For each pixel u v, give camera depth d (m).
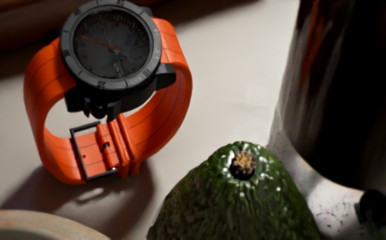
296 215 0.336
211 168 0.331
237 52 0.481
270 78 0.474
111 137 0.439
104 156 0.437
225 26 0.489
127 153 0.435
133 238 0.422
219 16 0.492
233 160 0.328
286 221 0.331
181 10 0.492
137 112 0.445
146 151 0.435
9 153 0.439
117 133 0.439
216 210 0.325
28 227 0.300
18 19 0.454
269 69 0.477
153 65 0.388
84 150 0.437
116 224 0.425
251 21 0.492
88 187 0.433
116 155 0.434
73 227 0.331
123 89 0.381
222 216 0.324
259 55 0.481
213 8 0.495
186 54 0.478
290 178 0.339
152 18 0.409
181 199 0.343
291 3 0.501
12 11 0.449
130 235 0.422
